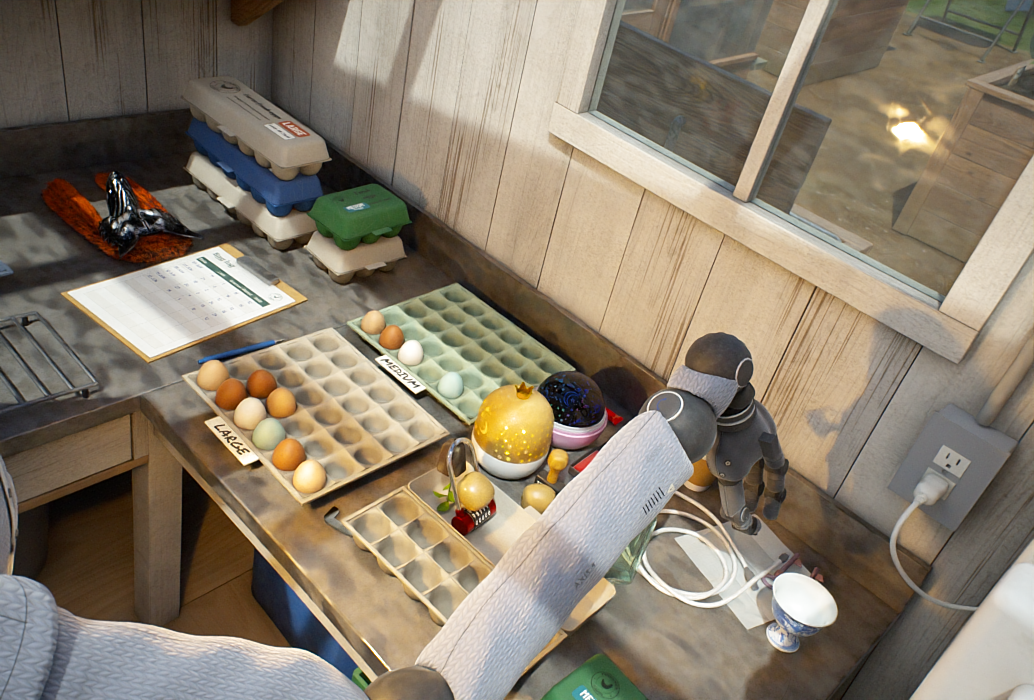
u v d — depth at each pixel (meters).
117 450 1.418
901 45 7.592
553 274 1.596
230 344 1.472
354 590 1.143
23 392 1.303
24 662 0.580
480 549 1.231
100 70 1.751
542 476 1.330
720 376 1.044
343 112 1.870
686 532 1.337
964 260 4.456
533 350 1.600
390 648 1.089
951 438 1.149
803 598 1.218
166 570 1.653
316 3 1.823
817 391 1.306
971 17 8.098
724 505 1.174
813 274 1.237
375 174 1.859
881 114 6.078
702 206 1.324
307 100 1.943
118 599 1.761
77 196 1.689
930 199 4.476
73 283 1.517
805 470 1.360
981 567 1.226
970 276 1.104
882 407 1.247
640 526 0.987
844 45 6.347
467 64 1.587
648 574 1.263
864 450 1.284
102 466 1.415
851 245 2.308
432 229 1.761
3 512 0.855
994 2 9.586
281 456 1.233
